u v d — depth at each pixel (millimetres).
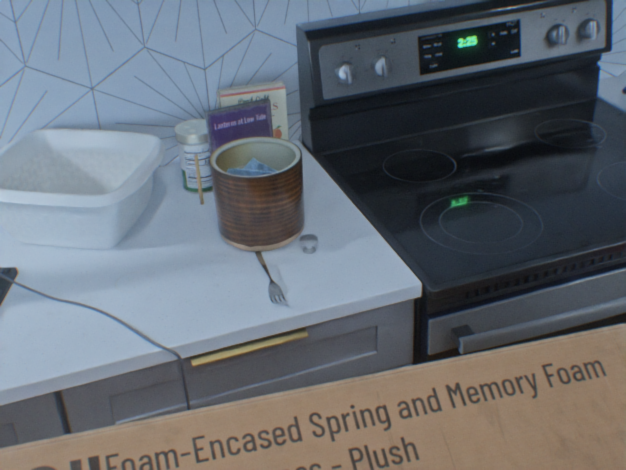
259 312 1442
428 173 1837
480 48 1940
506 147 1924
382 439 1177
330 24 1845
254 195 1525
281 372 1514
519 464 1180
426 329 1550
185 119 1892
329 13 1887
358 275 1521
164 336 1399
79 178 1800
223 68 1865
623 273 1626
